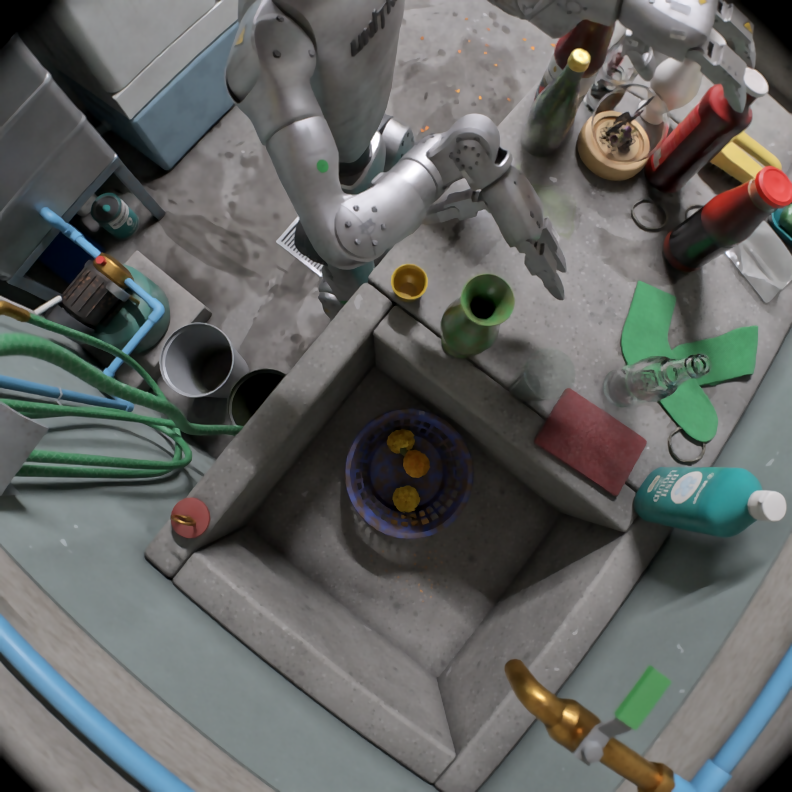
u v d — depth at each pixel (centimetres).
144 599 56.6
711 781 31.9
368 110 58.2
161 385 147.0
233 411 123.5
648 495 63.7
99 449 86.2
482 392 68.6
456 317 57.4
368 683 65.6
